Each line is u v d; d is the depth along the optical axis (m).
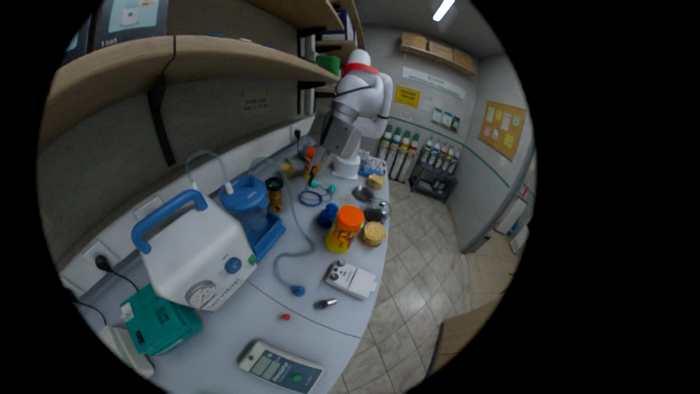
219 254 0.166
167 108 0.263
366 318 0.165
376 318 0.536
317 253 0.334
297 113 0.840
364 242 0.342
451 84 0.849
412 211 1.414
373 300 0.198
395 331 0.375
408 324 0.373
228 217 0.217
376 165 0.728
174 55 0.087
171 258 0.129
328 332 0.155
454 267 0.558
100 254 0.091
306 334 0.157
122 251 0.156
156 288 0.089
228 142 0.487
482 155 0.612
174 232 0.166
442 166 1.410
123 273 0.162
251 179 0.291
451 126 1.113
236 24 0.298
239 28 0.316
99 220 0.127
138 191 0.242
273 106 0.635
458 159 1.196
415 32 0.798
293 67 0.272
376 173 0.610
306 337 0.151
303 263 0.312
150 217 0.130
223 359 0.088
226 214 0.226
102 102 0.078
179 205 0.168
